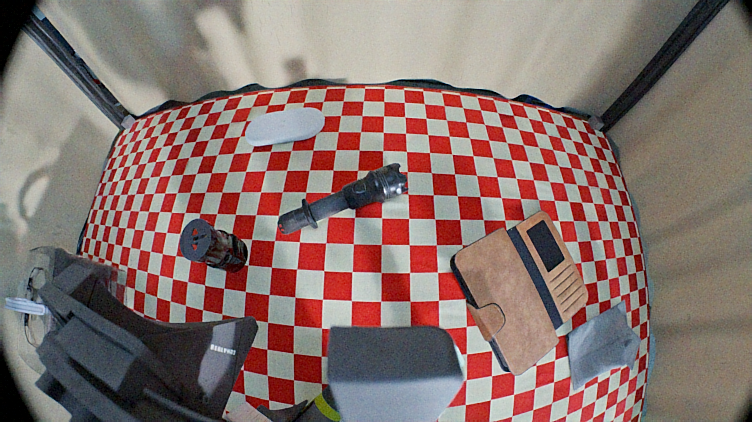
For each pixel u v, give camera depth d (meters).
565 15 0.241
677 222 0.245
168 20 0.212
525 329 0.254
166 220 0.299
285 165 0.344
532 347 0.245
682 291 0.215
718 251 0.142
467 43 0.333
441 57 0.381
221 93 0.529
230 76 0.370
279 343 0.256
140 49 0.235
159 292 0.257
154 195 0.313
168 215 0.302
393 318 0.278
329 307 0.278
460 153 0.369
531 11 0.256
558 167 0.377
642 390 0.217
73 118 0.199
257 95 0.399
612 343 0.239
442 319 0.280
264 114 0.368
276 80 0.390
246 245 0.297
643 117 0.321
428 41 0.349
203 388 0.069
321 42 0.334
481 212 0.334
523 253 0.313
